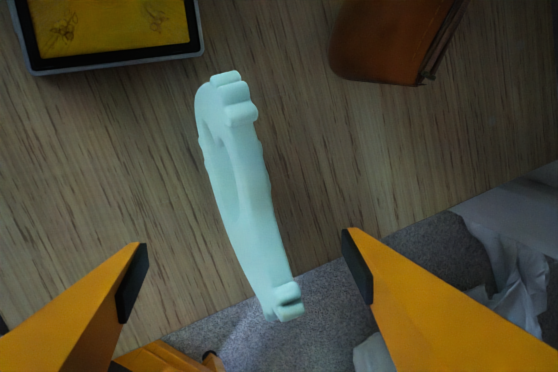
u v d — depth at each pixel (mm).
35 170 225
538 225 384
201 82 240
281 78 253
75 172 231
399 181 294
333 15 254
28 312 240
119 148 235
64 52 206
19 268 234
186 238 258
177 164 247
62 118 223
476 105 299
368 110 275
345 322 1312
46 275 239
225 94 158
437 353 83
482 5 283
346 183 282
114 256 138
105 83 226
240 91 160
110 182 238
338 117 270
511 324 92
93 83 224
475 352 83
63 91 221
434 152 297
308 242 284
